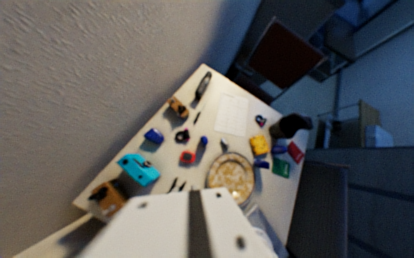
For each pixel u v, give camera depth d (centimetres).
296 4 75.6
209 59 56.3
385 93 124.9
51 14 11.2
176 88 42.8
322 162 41.5
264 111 45.5
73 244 29.0
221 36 53.2
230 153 34.9
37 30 11.0
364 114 109.8
